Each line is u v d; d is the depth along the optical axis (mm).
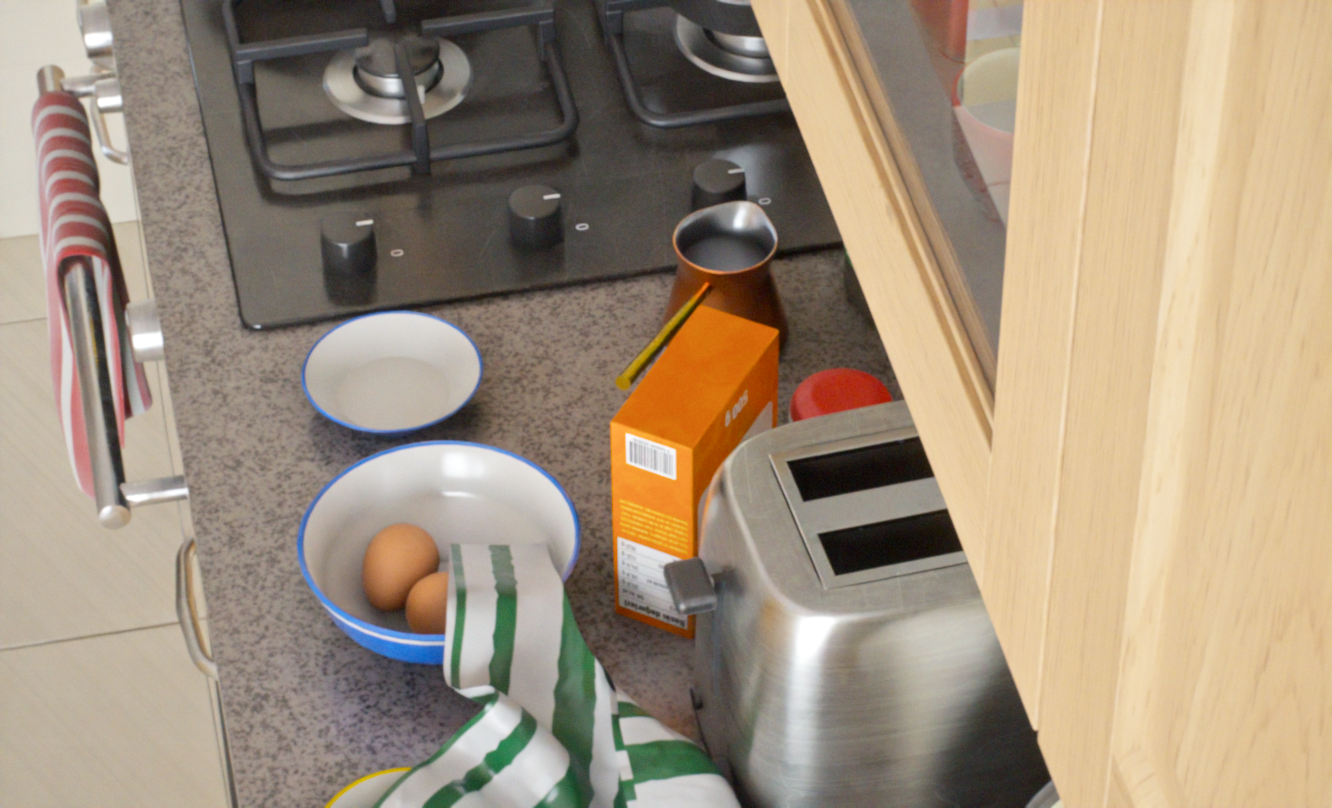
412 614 2052
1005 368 1252
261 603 2110
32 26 3594
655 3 2467
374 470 2114
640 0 2463
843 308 2297
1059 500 1213
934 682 1868
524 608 2016
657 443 1993
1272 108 939
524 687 2006
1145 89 1043
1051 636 1243
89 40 2657
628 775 1933
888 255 1409
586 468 2191
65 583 3390
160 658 3318
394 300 2298
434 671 2069
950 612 1844
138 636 3339
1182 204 1030
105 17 2657
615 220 2354
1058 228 1157
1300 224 931
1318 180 913
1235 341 998
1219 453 1028
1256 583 1012
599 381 2248
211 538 2150
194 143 2427
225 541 2148
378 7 2527
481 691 1970
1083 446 1166
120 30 2520
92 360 2530
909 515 1886
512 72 2471
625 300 2305
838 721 1874
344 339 2252
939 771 1914
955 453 1346
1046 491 1221
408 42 2453
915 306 1376
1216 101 1001
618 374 2253
